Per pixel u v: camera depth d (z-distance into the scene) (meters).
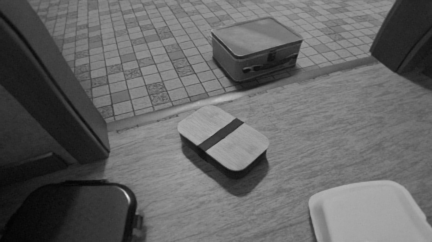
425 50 0.657
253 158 0.479
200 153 0.521
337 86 0.696
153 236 0.447
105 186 0.451
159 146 0.582
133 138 0.602
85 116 0.480
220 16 1.012
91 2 1.213
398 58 0.697
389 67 0.739
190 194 0.499
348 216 0.371
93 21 1.050
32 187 0.521
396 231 0.328
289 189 0.497
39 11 1.187
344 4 1.075
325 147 0.560
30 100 0.375
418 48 0.639
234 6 1.073
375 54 0.773
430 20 0.598
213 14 1.027
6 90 0.362
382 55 0.748
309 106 0.648
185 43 0.882
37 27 0.365
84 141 0.495
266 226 0.450
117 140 0.600
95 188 0.449
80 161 0.541
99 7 1.156
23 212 0.419
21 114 0.406
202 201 0.488
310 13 1.009
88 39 0.942
